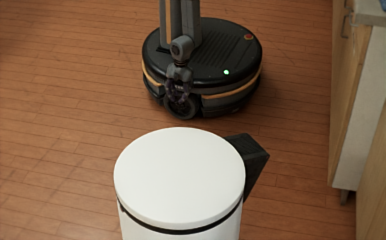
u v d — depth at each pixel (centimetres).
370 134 189.9
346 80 198.7
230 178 136.2
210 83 239.8
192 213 128.0
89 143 247.1
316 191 223.6
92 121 258.8
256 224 210.9
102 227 210.3
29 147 245.1
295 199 220.5
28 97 273.4
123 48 306.9
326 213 214.5
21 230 208.8
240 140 150.5
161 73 245.0
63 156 240.6
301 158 238.6
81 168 234.9
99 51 304.8
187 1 213.4
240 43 262.4
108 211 216.5
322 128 253.7
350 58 195.0
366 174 192.6
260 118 259.6
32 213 215.5
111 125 256.5
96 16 335.2
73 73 288.9
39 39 315.8
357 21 161.9
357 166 201.5
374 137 187.7
